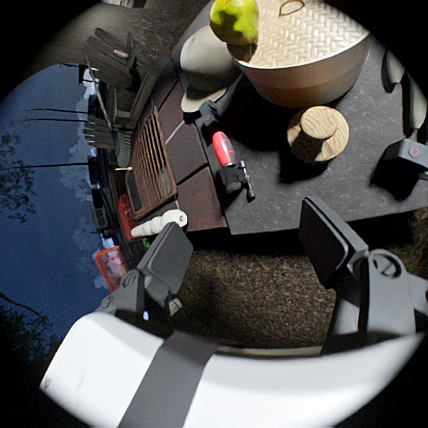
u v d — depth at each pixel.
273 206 0.235
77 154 14.649
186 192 0.417
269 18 0.052
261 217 0.259
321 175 0.161
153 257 0.055
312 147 0.133
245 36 0.069
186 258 0.082
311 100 0.119
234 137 0.247
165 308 0.053
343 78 0.067
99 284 32.208
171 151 0.420
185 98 0.272
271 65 0.088
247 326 1.124
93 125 1.209
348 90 0.087
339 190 0.147
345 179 0.137
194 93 0.245
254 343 1.126
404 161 0.058
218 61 0.150
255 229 0.276
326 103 0.117
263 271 0.840
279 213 0.230
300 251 0.632
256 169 0.238
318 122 0.097
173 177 0.420
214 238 1.104
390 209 0.095
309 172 0.174
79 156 14.654
